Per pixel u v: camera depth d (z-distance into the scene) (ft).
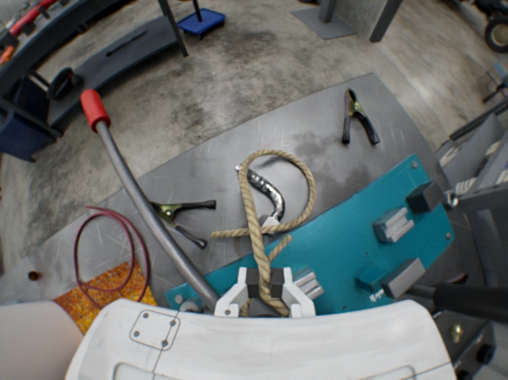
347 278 0.679
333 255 0.705
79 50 5.668
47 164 4.211
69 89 4.000
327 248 0.713
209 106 4.298
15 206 3.920
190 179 0.852
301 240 0.725
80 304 0.702
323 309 0.653
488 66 4.964
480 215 0.824
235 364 0.213
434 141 3.920
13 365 0.225
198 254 0.772
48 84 3.947
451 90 4.386
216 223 0.801
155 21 4.567
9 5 2.879
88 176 4.014
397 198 0.746
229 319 0.289
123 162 0.620
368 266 0.685
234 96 4.340
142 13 5.890
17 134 3.072
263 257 0.423
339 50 4.707
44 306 0.594
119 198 0.843
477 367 0.441
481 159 1.916
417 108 4.175
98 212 0.816
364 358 0.198
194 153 0.882
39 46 2.049
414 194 0.681
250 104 4.265
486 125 2.070
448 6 6.586
